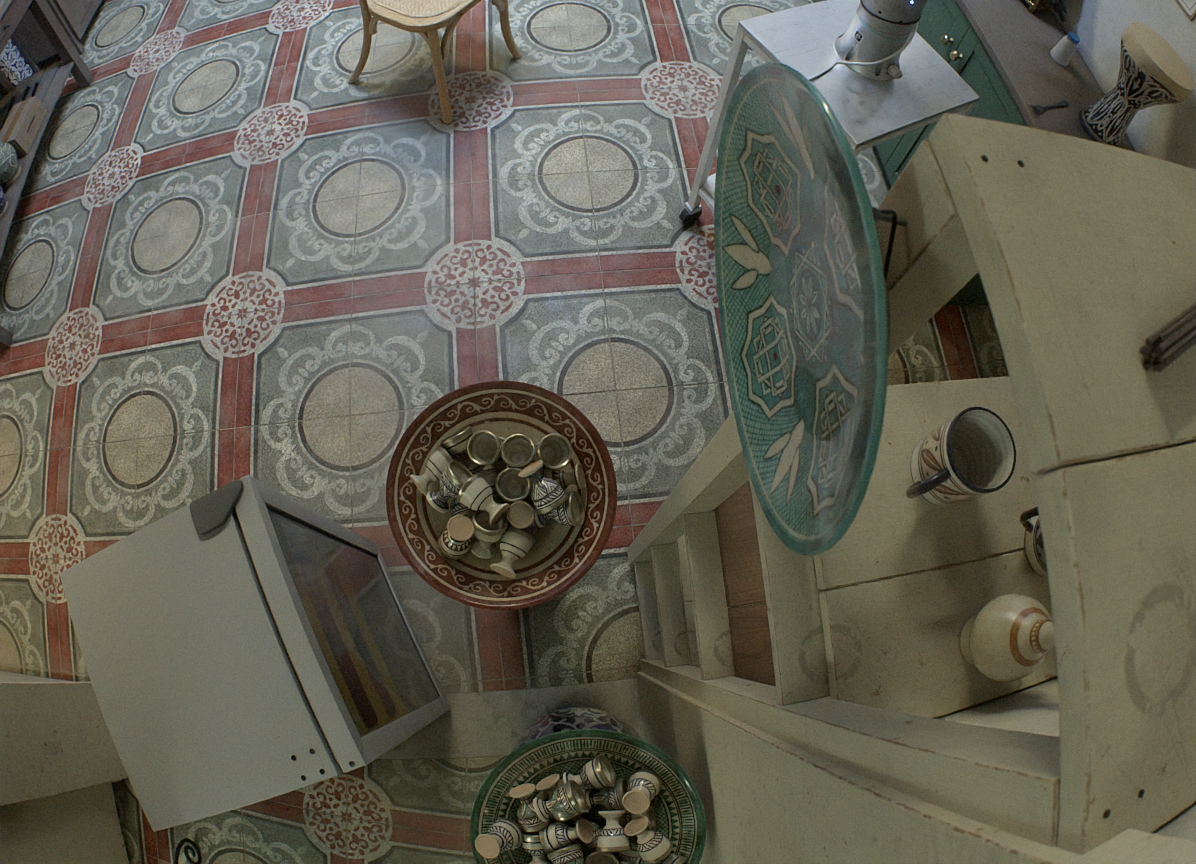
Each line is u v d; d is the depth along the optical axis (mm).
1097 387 237
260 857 1560
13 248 2044
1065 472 226
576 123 2241
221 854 1548
